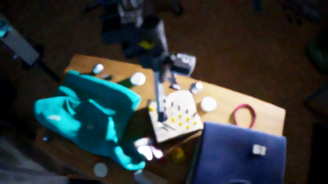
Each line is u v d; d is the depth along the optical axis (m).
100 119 0.692
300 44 1.564
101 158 0.672
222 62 1.576
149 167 0.646
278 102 1.423
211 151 0.506
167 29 1.739
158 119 0.597
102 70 0.777
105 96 0.717
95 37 1.820
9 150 1.576
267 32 1.634
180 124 0.604
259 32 1.641
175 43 1.679
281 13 1.707
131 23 0.326
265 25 1.663
